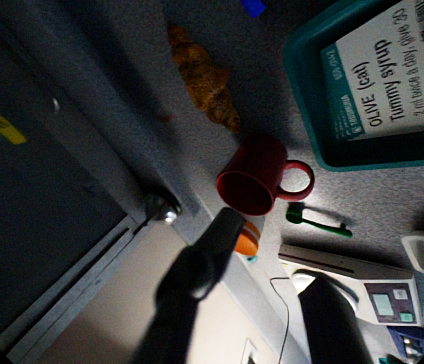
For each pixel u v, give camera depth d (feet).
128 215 1.073
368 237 0.927
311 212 1.015
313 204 0.974
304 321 0.223
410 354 1.163
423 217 0.743
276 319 2.199
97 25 0.985
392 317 1.027
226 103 0.771
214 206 1.511
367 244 0.956
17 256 4.017
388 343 1.406
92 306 0.958
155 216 0.992
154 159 0.954
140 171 1.072
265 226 1.317
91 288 0.878
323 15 0.476
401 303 0.956
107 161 1.035
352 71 0.556
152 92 1.077
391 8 0.461
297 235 1.196
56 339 0.852
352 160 0.680
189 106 0.999
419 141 0.595
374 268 0.951
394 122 0.582
